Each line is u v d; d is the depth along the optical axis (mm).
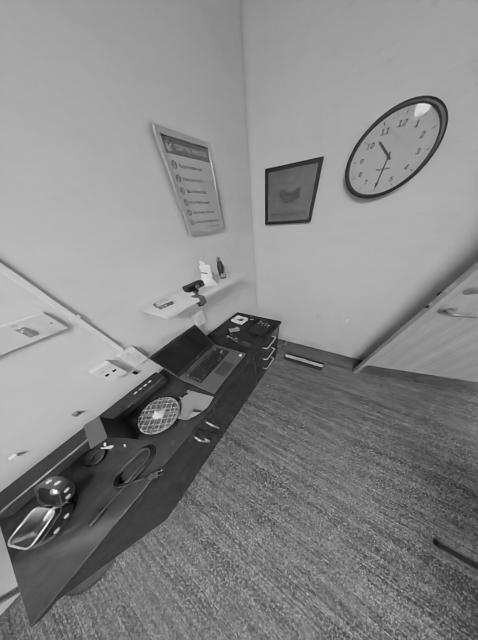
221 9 512
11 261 374
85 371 594
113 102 407
